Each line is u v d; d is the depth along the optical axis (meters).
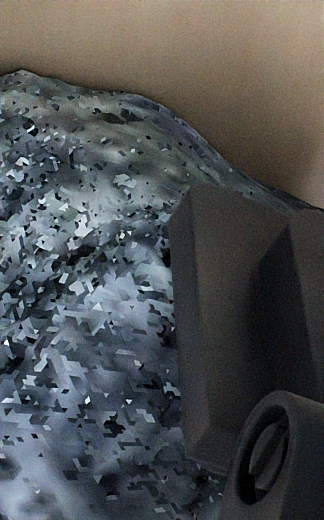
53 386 0.148
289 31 0.200
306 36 0.201
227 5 0.195
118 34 0.195
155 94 0.203
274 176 0.217
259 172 0.216
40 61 0.195
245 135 0.211
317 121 0.212
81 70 0.197
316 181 0.220
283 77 0.205
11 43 0.192
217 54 0.200
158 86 0.202
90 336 0.150
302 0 0.197
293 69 0.205
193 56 0.200
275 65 0.204
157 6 0.193
